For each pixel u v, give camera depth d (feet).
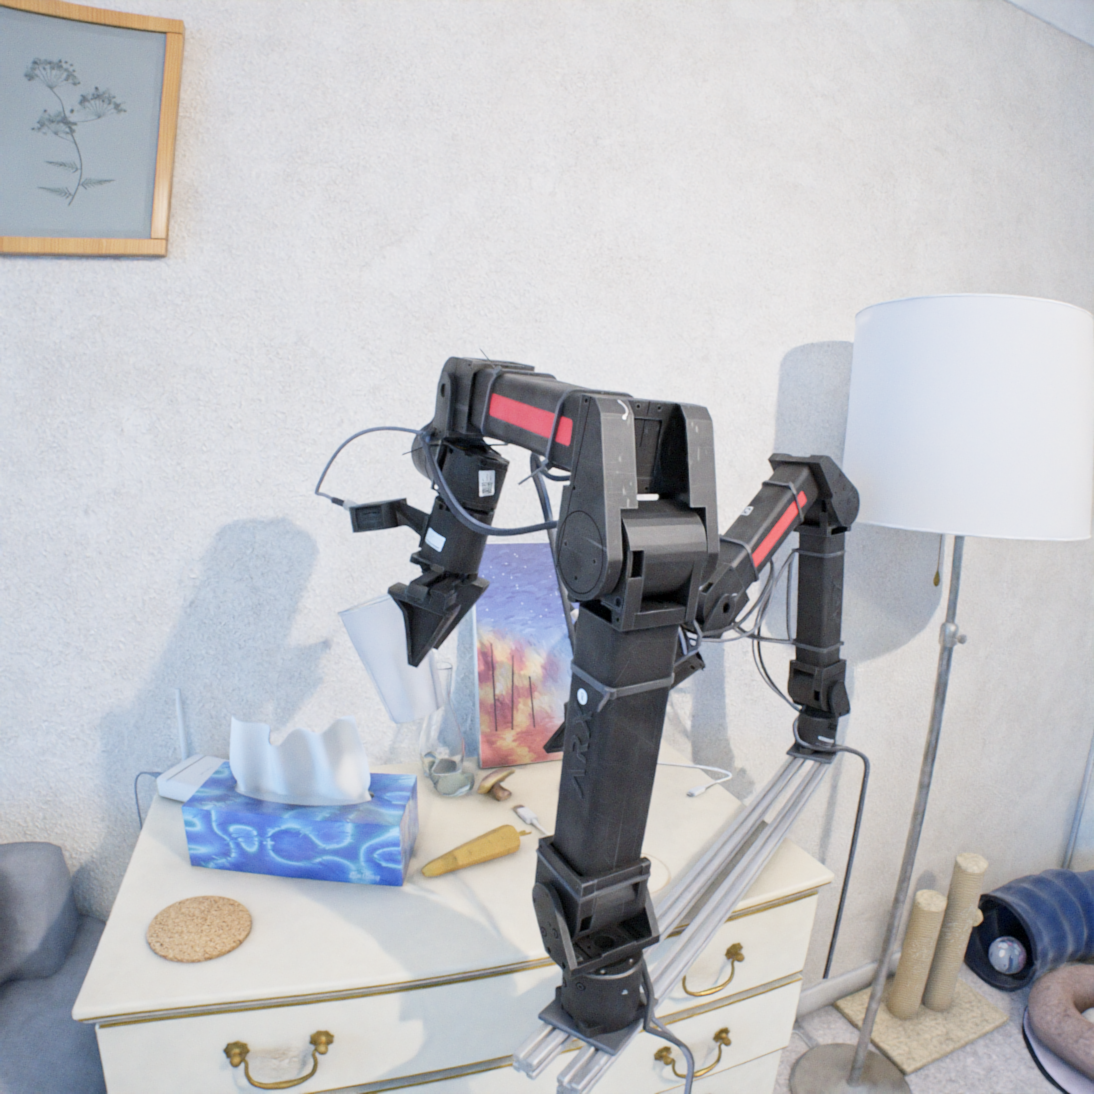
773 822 2.624
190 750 2.962
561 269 3.275
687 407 1.396
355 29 2.771
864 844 4.570
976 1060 4.035
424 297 3.075
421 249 3.038
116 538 2.745
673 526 1.358
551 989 2.014
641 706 1.430
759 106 3.525
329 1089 1.797
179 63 2.487
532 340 3.275
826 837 4.413
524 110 3.098
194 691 2.941
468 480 1.996
